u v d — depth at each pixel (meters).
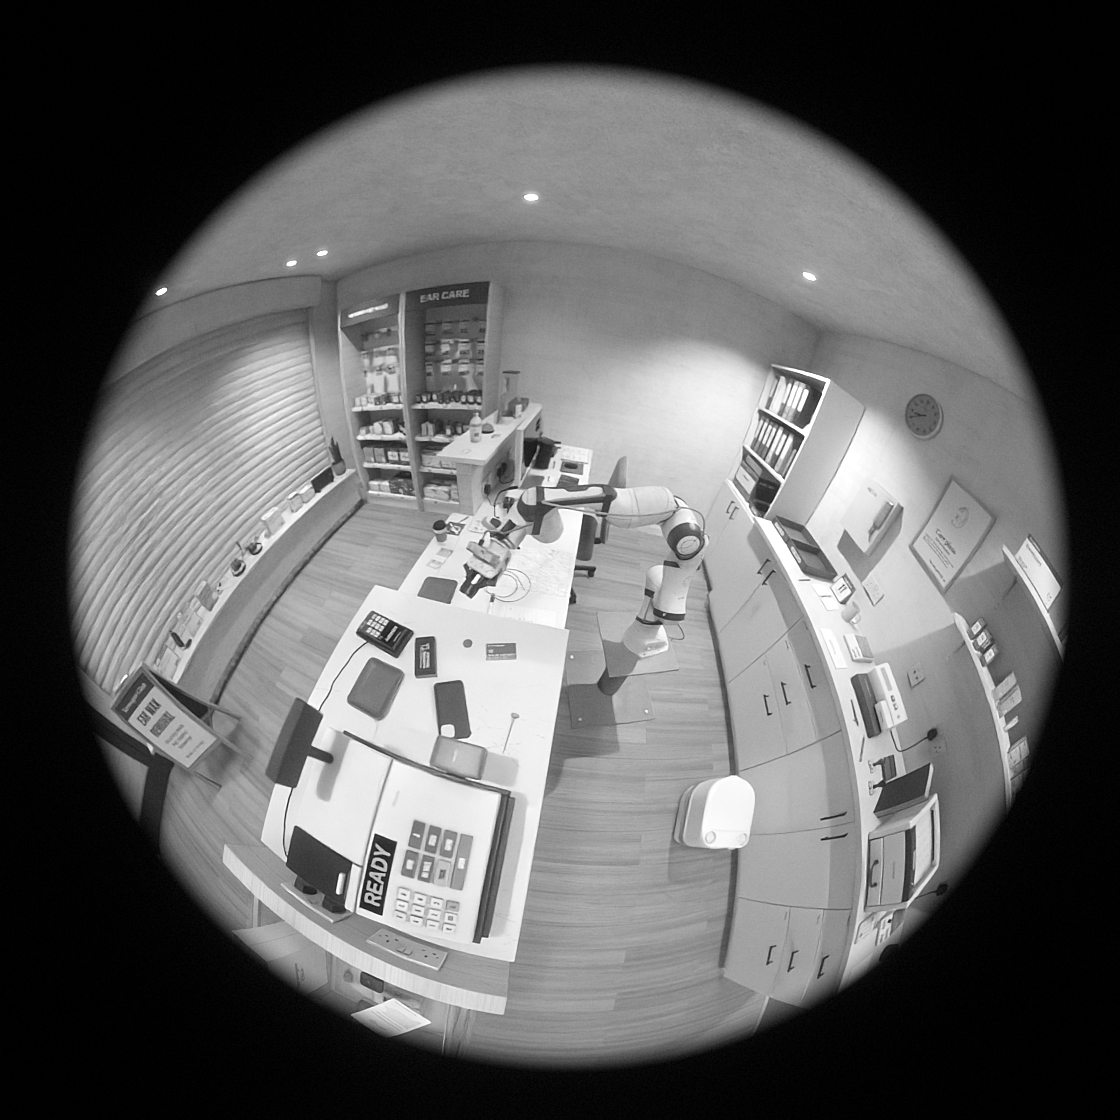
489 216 0.734
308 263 0.579
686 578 0.893
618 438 2.248
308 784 0.266
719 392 1.813
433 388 2.022
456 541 1.289
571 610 2.026
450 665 0.704
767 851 0.663
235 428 0.936
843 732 0.629
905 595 0.732
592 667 1.711
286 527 1.558
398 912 0.161
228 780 0.505
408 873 0.228
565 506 0.659
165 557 0.507
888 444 0.821
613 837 0.995
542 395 2.063
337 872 0.186
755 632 1.461
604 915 0.654
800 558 1.297
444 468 2.339
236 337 0.559
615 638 1.259
